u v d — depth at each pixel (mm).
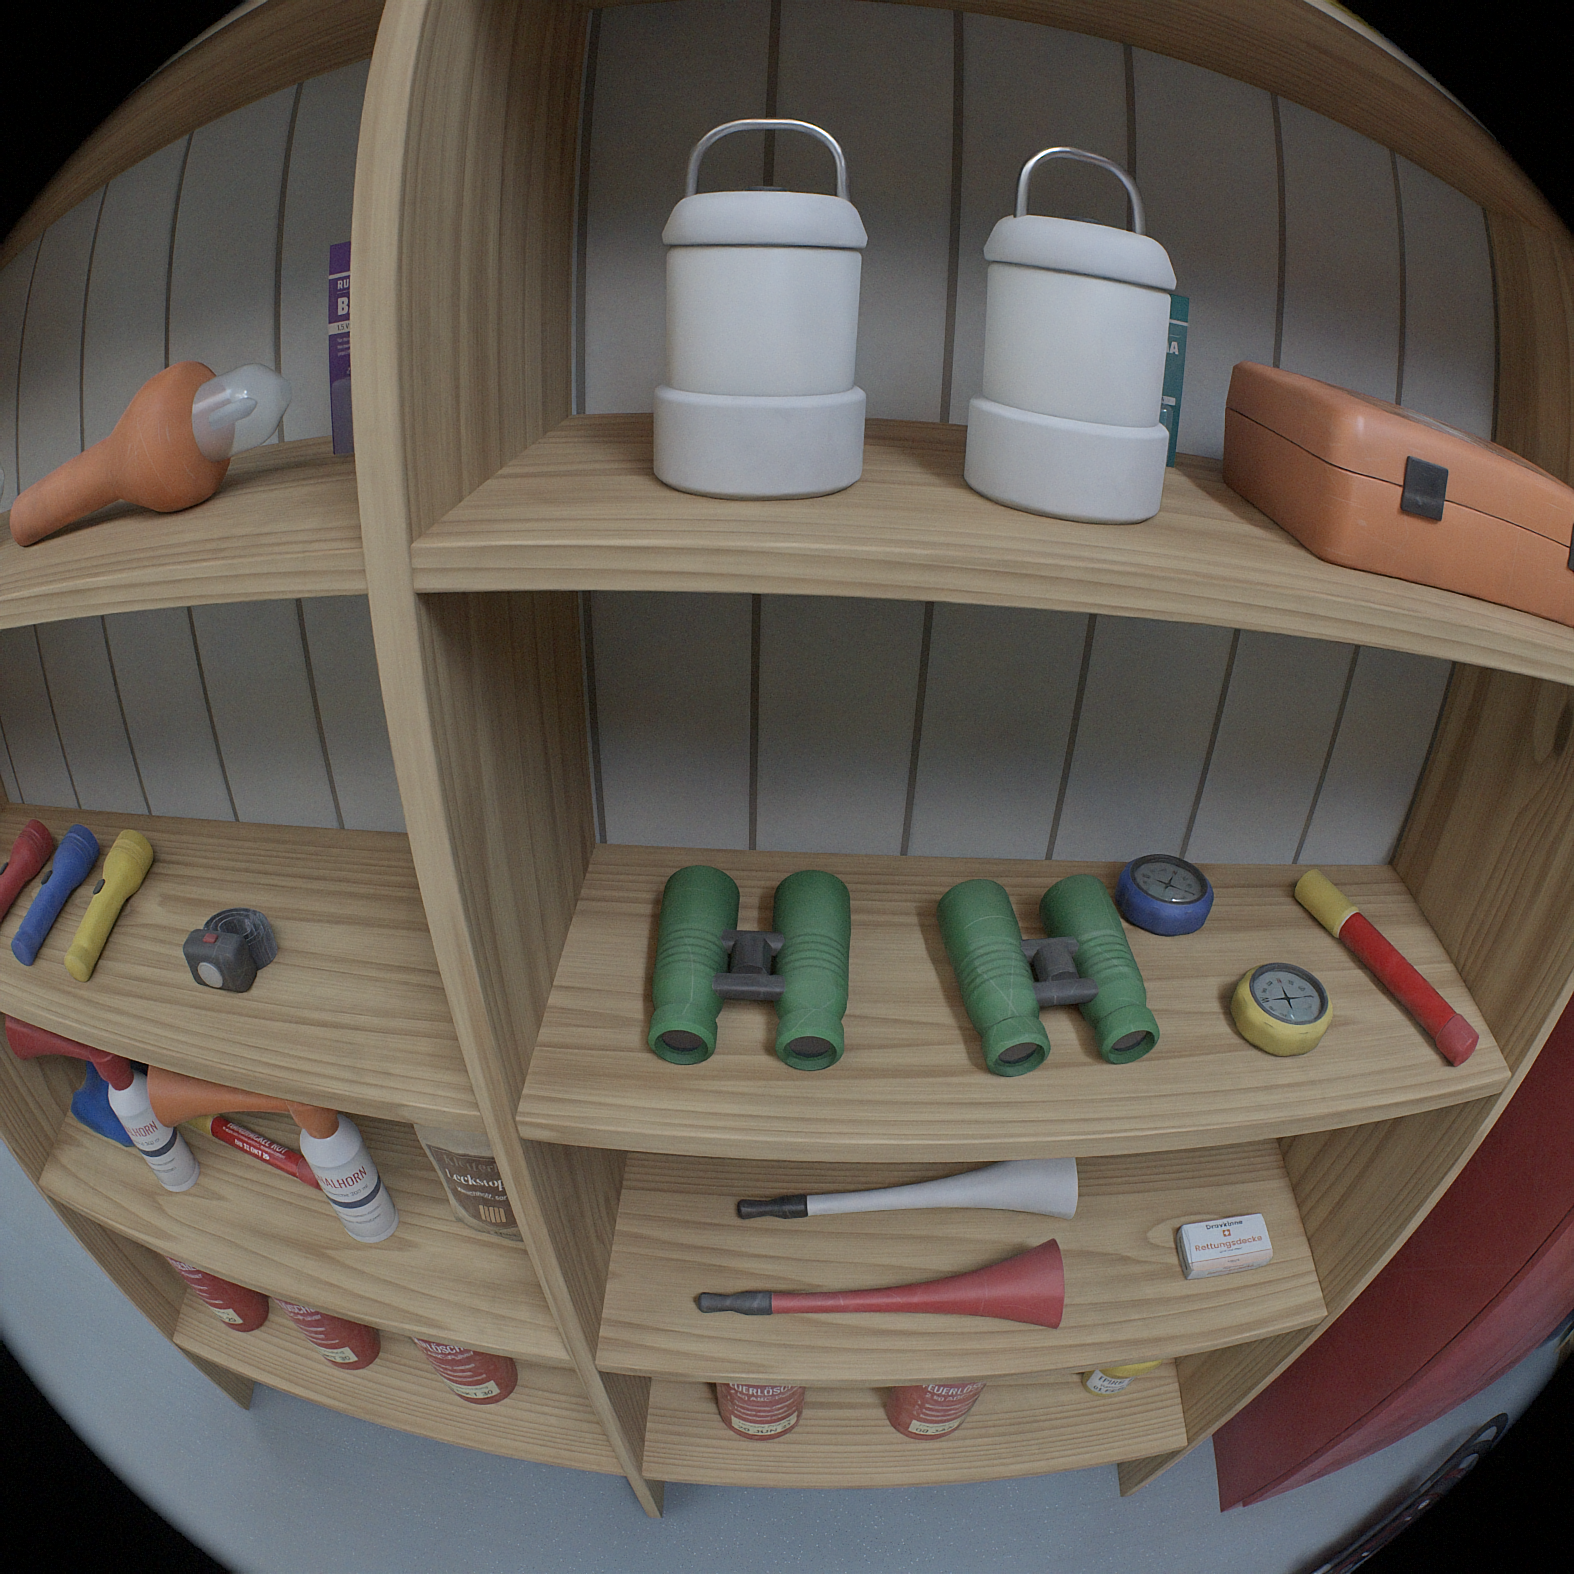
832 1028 585
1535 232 371
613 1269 852
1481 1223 709
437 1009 630
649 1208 920
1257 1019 602
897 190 537
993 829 796
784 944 643
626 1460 932
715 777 776
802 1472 995
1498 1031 588
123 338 558
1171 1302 806
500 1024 531
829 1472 995
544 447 527
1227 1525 1012
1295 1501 1009
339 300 497
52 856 733
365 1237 831
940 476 480
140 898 697
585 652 723
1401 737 736
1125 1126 560
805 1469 999
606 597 698
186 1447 981
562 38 419
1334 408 379
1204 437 617
